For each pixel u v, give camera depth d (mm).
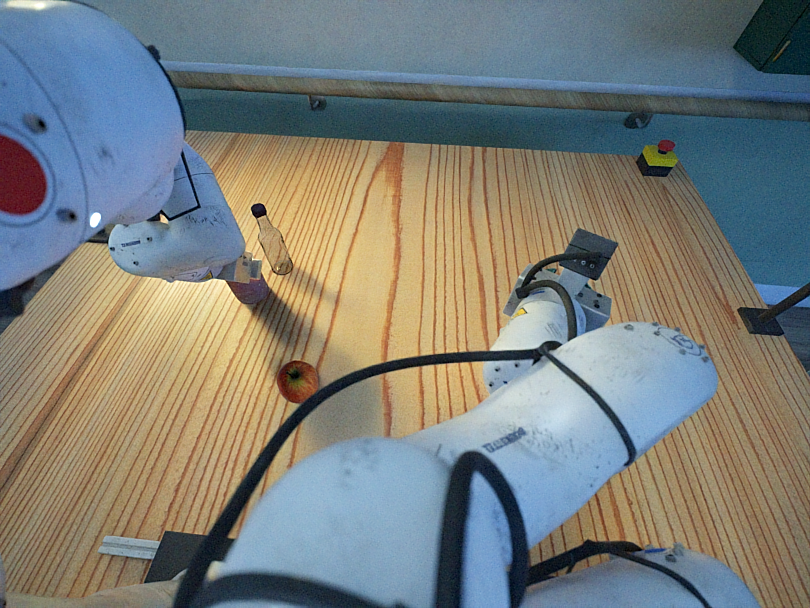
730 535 506
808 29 768
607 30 936
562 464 195
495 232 861
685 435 586
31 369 650
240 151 1056
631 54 974
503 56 1008
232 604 80
